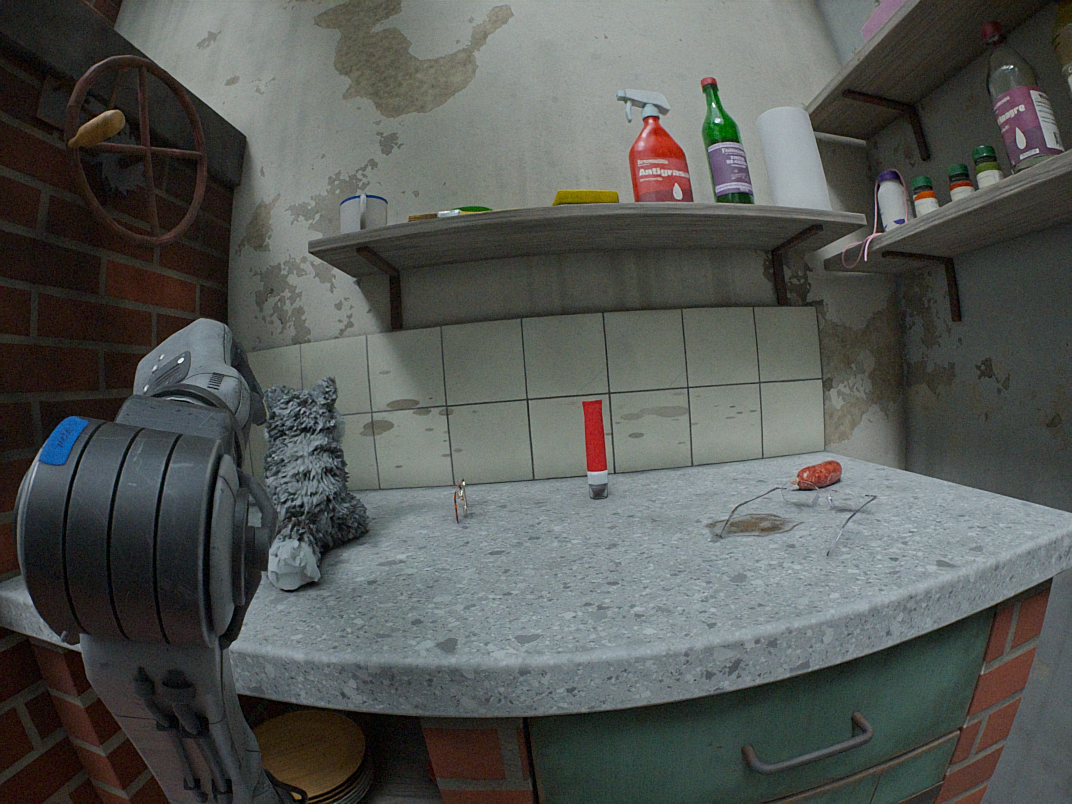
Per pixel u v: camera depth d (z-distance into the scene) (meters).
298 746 0.579
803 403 0.871
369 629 0.314
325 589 0.389
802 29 0.828
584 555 0.458
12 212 0.318
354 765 0.538
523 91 0.845
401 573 0.433
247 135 0.843
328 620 0.326
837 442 0.890
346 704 0.273
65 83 0.329
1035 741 0.416
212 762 0.140
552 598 0.363
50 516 0.076
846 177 0.855
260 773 0.218
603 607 0.339
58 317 0.418
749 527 0.481
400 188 0.857
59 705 0.312
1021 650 0.309
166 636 0.100
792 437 0.875
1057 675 0.410
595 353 0.864
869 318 0.874
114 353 0.537
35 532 0.072
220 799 0.163
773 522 0.487
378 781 0.583
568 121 0.850
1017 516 0.335
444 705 0.273
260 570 0.134
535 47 0.837
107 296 0.514
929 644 0.305
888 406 0.886
